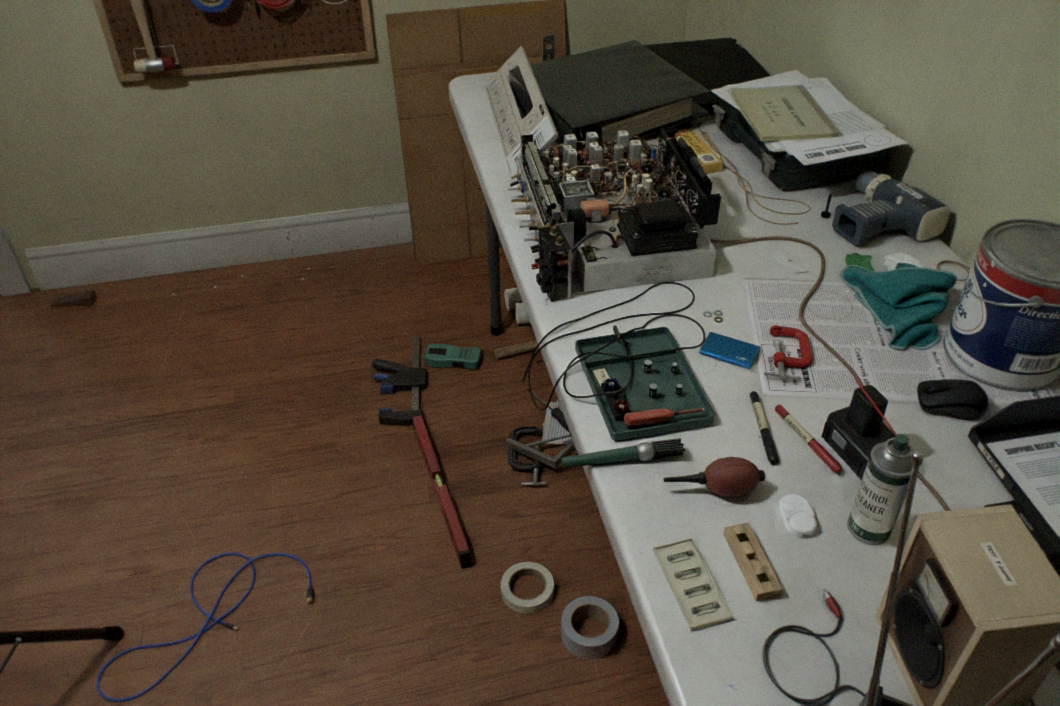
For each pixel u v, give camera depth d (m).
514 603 1.884
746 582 1.076
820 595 1.063
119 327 2.612
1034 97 1.387
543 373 2.458
